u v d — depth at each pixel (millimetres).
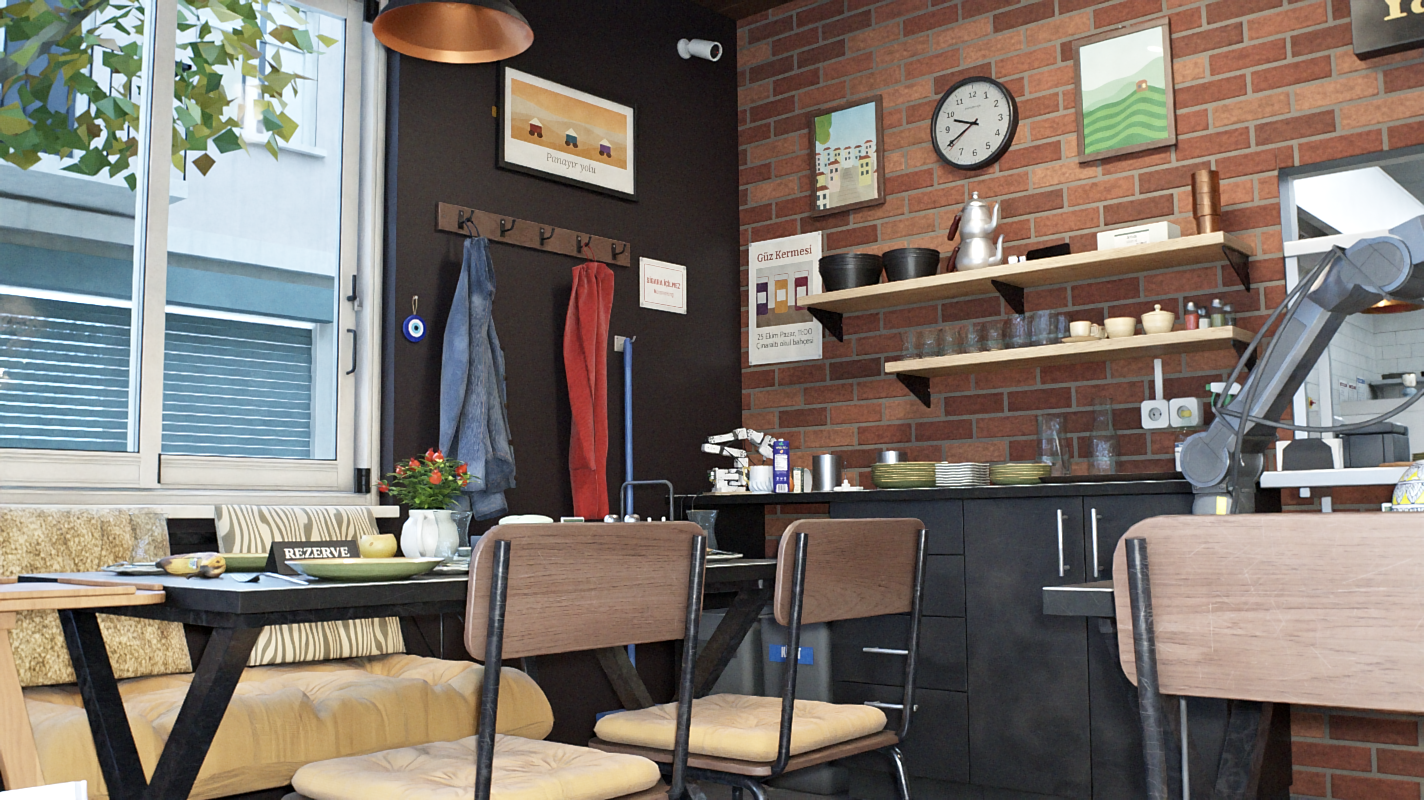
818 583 1924
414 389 3500
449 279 3619
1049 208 3812
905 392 4114
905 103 4187
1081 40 3749
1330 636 1009
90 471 2875
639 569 1628
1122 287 3643
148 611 1774
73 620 1957
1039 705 3225
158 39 3068
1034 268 3577
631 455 4059
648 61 4326
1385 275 1244
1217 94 3489
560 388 3914
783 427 4443
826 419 4320
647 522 1637
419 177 3563
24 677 2402
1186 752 1243
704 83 4545
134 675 2556
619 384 4111
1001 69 3951
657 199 4312
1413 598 966
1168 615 1098
